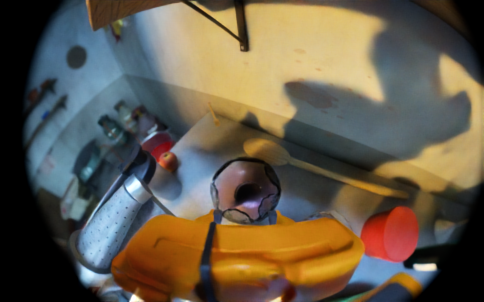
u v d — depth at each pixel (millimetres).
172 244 63
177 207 275
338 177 290
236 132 452
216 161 376
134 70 854
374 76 162
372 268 113
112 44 843
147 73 693
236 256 65
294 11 162
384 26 101
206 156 390
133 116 989
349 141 286
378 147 242
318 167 319
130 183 106
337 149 327
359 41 142
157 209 134
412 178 210
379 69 149
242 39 238
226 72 344
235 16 213
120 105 1313
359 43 144
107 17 66
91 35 587
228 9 205
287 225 104
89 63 739
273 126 406
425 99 112
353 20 125
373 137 236
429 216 122
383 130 209
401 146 196
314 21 159
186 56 375
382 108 185
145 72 705
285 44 215
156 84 723
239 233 91
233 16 214
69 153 646
